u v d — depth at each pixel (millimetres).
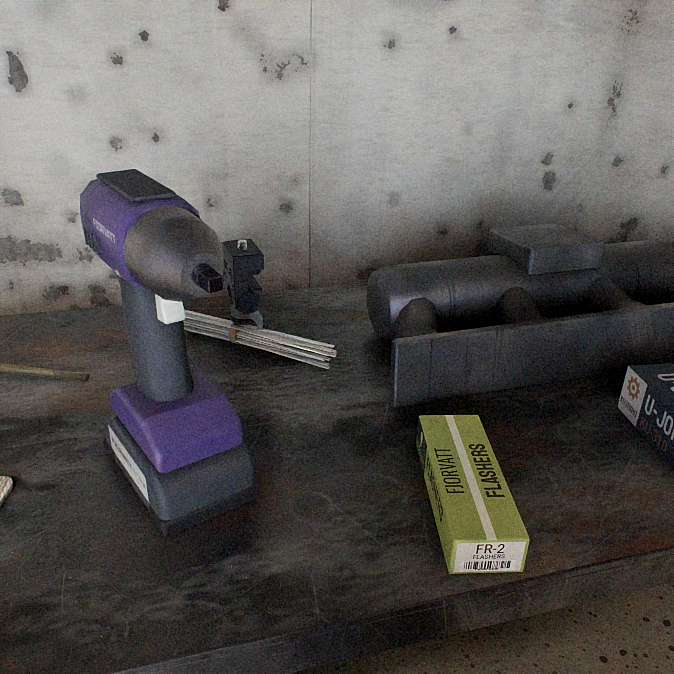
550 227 774
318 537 467
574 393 642
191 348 700
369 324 760
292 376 655
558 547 465
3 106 785
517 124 975
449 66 909
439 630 436
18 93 783
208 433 463
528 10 904
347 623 408
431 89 917
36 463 529
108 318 755
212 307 788
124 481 513
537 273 708
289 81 861
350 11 843
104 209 420
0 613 405
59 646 386
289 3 819
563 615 665
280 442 562
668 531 482
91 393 619
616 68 978
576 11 923
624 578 467
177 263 376
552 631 648
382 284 690
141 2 776
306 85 869
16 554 446
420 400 614
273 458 543
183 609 411
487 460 499
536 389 647
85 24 771
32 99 790
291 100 872
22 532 464
